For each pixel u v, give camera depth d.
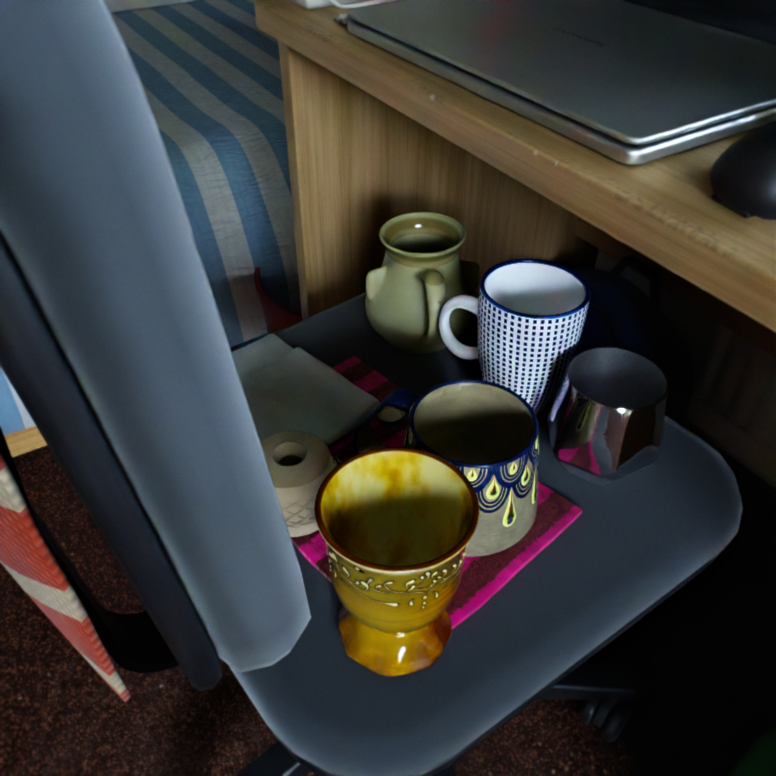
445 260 0.653
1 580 1.083
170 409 0.206
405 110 0.543
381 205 0.875
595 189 0.407
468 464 0.462
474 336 0.730
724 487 0.581
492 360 0.592
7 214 0.166
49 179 0.161
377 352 0.710
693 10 0.628
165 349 0.196
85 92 0.157
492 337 0.577
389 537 0.472
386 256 0.672
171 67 1.420
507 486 0.475
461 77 0.510
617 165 0.422
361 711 0.444
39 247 0.168
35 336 0.178
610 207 0.402
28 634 1.016
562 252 1.101
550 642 0.482
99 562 1.107
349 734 0.436
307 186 0.808
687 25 0.576
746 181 0.363
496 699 0.456
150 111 0.179
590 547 0.536
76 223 0.167
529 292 0.626
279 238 1.172
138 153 0.170
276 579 0.276
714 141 0.448
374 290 0.684
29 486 1.222
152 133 0.173
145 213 0.175
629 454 0.537
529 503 0.503
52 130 0.156
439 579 0.395
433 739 0.437
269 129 1.183
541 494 0.569
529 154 0.444
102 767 0.883
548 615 0.494
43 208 0.163
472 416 0.550
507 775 0.877
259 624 0.282
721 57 0.515
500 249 1.027
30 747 0.901
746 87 0.468
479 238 0.993
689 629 1.024
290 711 0.448
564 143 0.445
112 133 0.164
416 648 0.455
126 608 1.047
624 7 0.616
